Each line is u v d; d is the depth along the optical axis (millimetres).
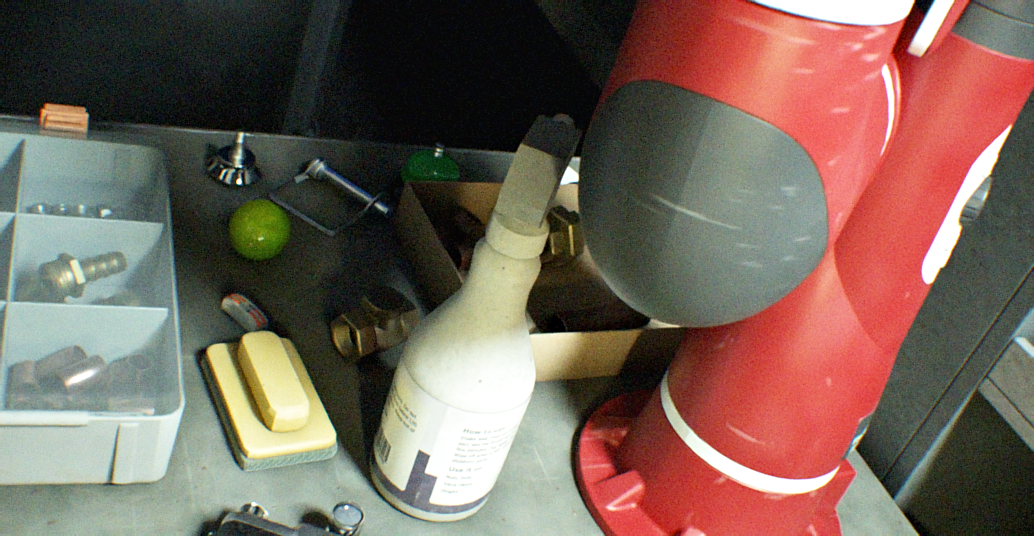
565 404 861
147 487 683
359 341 809
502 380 665
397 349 856
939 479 906
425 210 989
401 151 1099
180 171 963
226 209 937
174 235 889
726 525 741
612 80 480
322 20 2103
